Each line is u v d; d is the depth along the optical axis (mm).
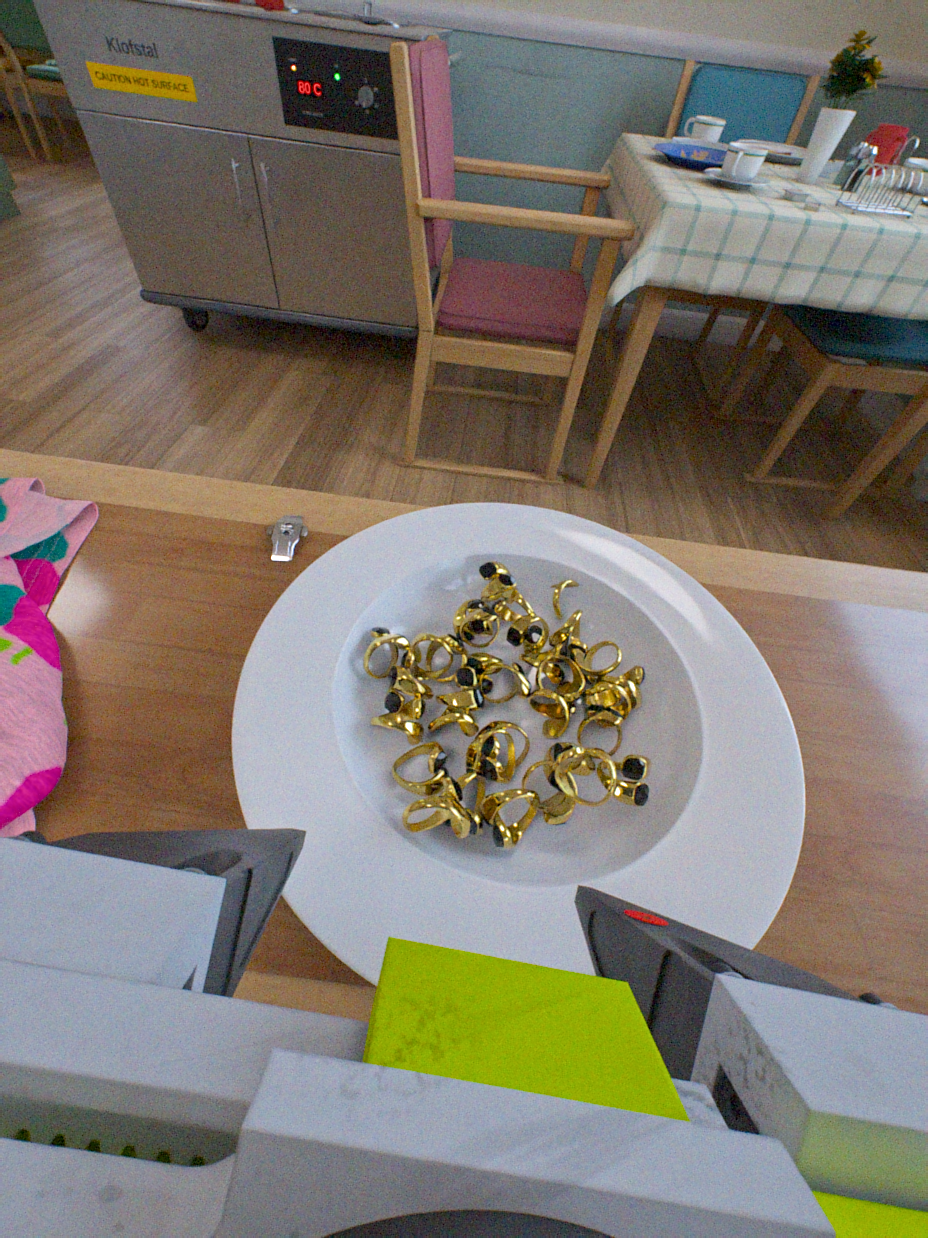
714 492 1645
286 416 1718
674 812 186
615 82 1839
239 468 1512
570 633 241
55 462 327
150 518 300
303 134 1467
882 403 2008
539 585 268
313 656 209
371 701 222
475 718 215
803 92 1674
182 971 65
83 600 258
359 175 1525
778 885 165
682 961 87
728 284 1094
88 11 1328
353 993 166
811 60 1743
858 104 1822
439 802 165
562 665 251
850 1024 74
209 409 1704
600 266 1129
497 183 2091
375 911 151
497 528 270
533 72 1841
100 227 2760
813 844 210
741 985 77
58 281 2260
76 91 1450
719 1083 74
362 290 1767
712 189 1099
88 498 308
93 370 1800
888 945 188
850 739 244
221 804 200
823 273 1065
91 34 1360
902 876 205
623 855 178
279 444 1609
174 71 1396
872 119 1847
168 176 1577
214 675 236
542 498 1546
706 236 1037
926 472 1692
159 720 220
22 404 1627
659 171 1188
